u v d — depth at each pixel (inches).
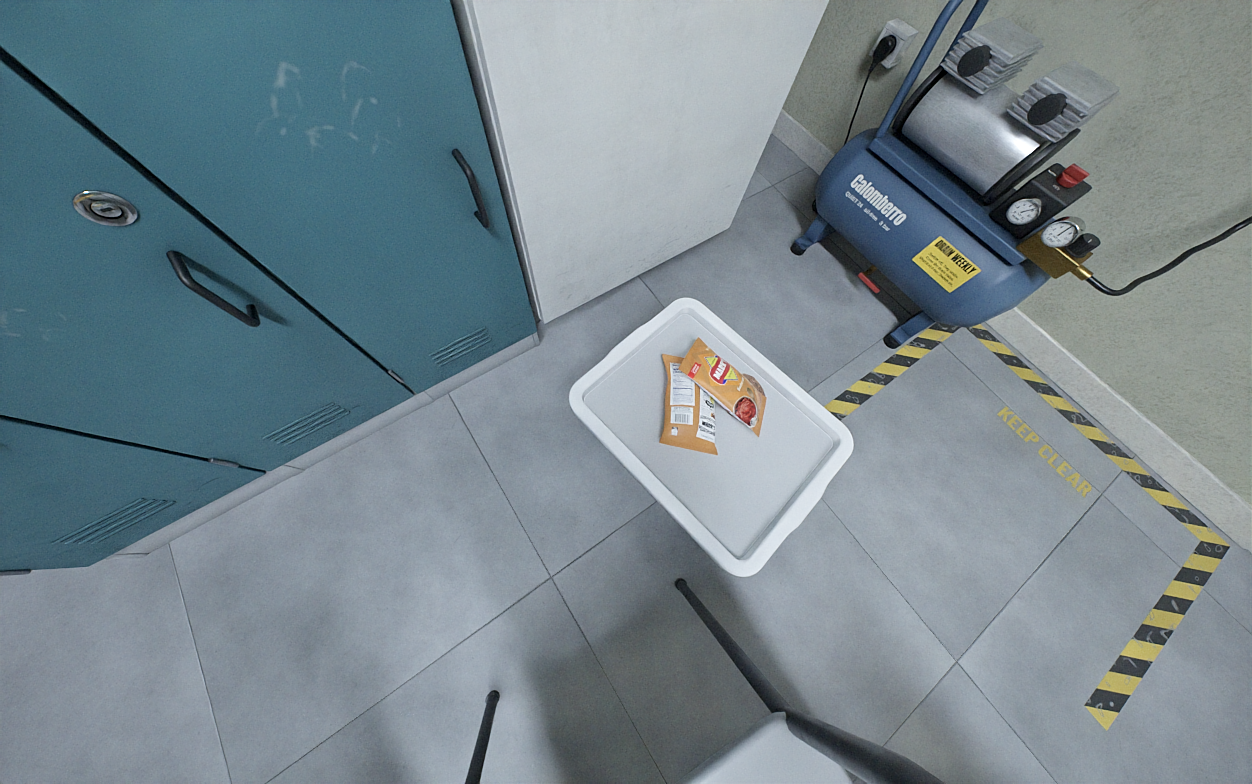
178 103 11.61
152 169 12.42
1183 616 32.28
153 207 13.16
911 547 33.00
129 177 12.26
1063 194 26.76
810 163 50.03
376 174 16.37
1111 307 34.21
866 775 7.79
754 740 12.78
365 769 25.39
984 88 26.88
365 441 33.38
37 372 15.07
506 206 24.65
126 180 12.28
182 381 18.84
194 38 10.82
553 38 16.61
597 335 38.89
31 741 24.85
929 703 28.82
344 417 28.41
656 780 26.13
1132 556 33.94
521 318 31.30
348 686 26.94
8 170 10.81
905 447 36.44
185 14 10.42
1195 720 29.50
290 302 18.77
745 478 26.29
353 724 26.22
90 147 11.32
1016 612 31.58
